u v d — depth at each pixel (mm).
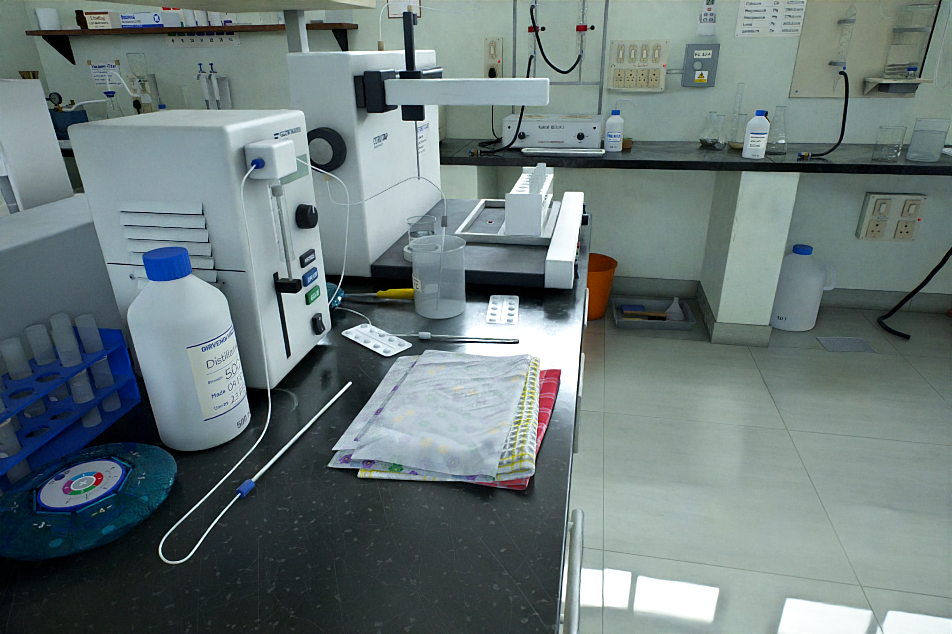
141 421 577
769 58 2543
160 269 482
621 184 2878
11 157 708
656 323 2689
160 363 492
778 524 1602
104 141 524
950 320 2754
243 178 498
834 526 1592
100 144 526
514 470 483
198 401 512
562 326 759
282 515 457
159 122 533
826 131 2613
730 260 2425
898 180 2636
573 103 2771
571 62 2702
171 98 3153
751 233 2366
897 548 1520
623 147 2580
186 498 476
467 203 1242
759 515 1633
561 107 2788
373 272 902
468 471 486
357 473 501
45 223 643
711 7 2486
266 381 599
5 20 3010
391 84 791
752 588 1415
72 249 632
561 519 449
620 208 2925
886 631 1306
